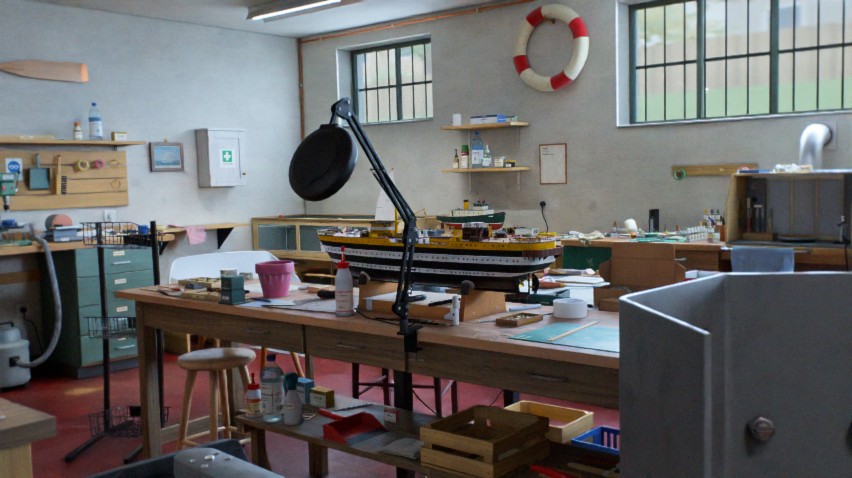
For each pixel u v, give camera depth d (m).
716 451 0.560
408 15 6.176
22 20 5.292
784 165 4.159
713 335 0.550
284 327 2.785
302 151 2.039
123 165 5.836
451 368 2.352
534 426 2.499
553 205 5.574
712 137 4.847
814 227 4.249
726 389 0.565
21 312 5.338
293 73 7.020
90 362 5.190
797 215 4.297
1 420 1.484
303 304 2.854
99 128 5.529
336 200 6.916
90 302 5.177
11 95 5.255
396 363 2.466
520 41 5.527
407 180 6.393
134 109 5.908
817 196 4.225
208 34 6.361
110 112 5.770
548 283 3.215
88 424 4.216
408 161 6.371
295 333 2.751
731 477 0.571
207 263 4.686
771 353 0.561
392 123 6.430
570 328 2.297
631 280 2.811
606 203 5.321
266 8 5.613
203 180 6.293
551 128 5.537
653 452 0.423
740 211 4.381
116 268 5.304
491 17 5.774
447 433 2.439
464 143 6.012
